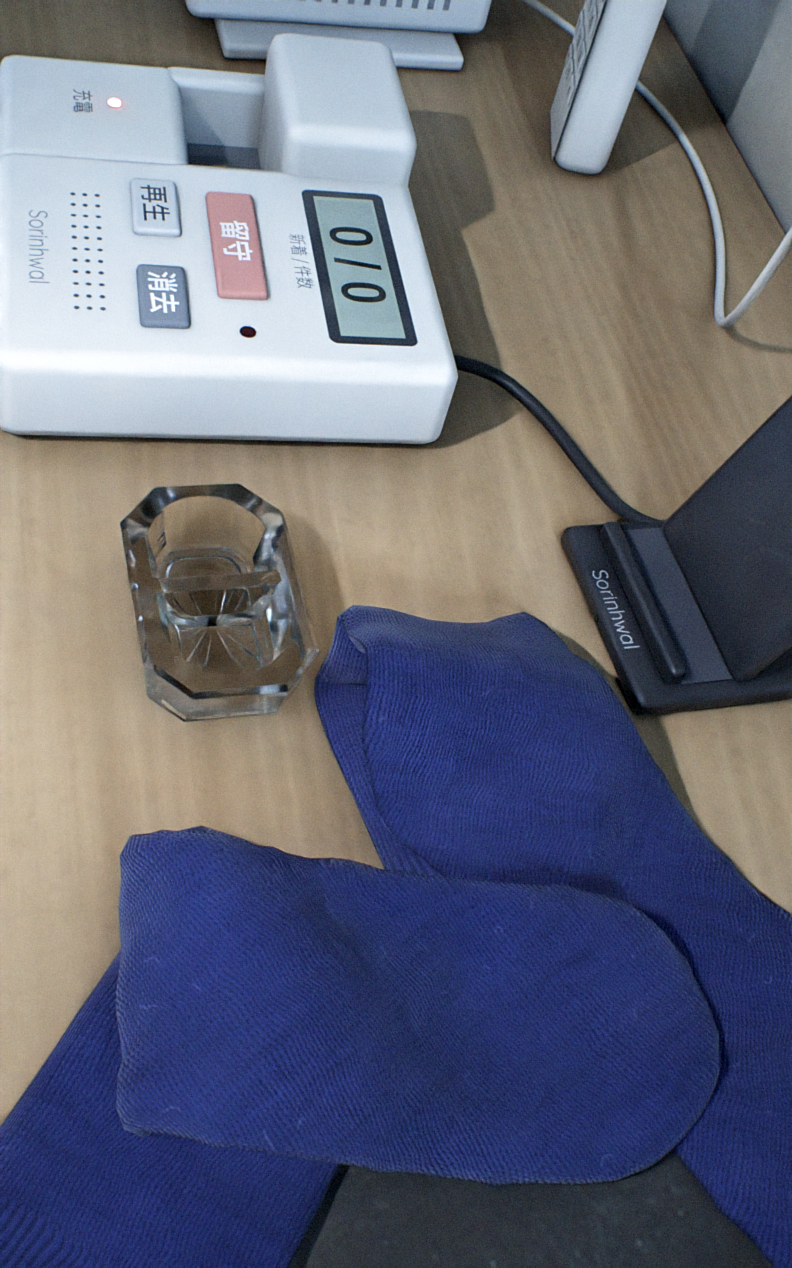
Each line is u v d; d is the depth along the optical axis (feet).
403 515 1.731
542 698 1.431
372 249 1.807
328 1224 1.196
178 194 1.802
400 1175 1.233
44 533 1.604
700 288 2.147
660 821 1.472
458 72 2.400
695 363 2.030
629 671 1.607
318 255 1.778
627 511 1.780
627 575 1.665
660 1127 1.265
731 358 2.054
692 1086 1.282
